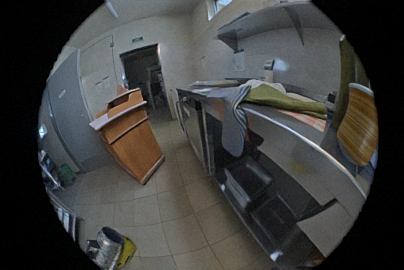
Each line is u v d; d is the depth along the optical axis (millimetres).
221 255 350
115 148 588
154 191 867
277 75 593
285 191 550
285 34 306
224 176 778
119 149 627
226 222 598
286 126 109
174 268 224
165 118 2700
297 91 478
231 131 233
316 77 302
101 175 938
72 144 569
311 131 93
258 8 267
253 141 226
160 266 212
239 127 196
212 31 987
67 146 491
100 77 1102
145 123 888
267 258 232
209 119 512
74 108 463
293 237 229
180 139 1697
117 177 967
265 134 146
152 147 1021
